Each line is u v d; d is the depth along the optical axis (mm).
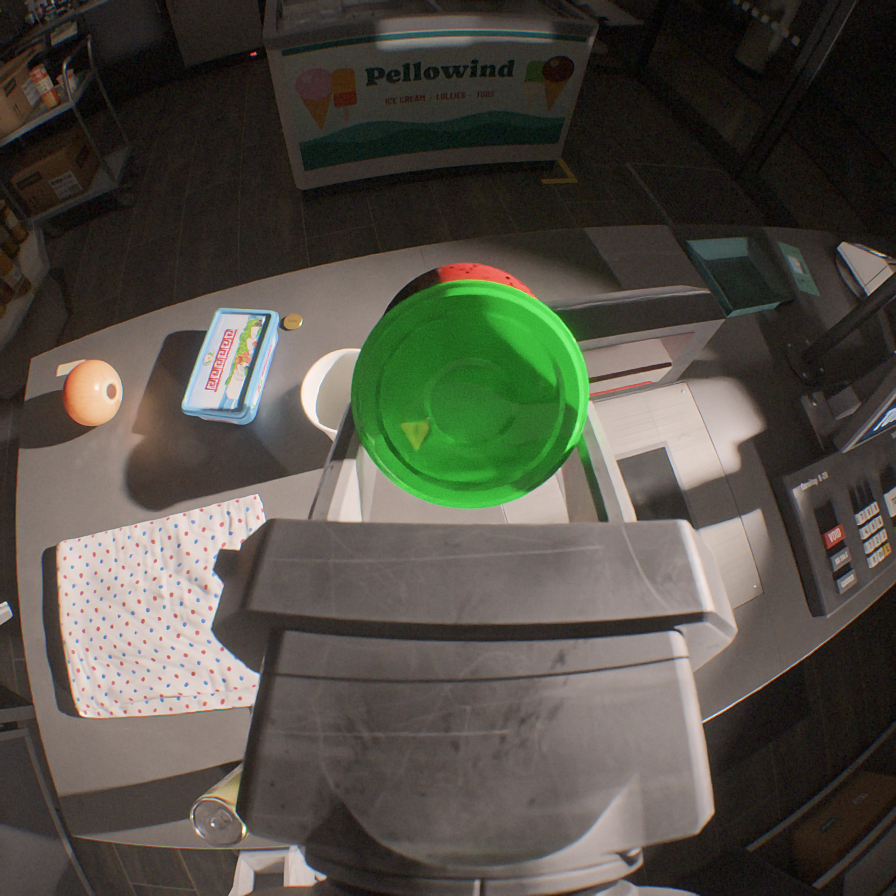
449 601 80
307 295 597
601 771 58
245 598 80
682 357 516
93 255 1766
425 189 1946
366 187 1914
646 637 75
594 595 79
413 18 1157
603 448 126
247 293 595
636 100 2493
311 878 546
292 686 70
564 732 64
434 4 1249
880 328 679
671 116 2461
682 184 2133
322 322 582
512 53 1366
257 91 2307
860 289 707
